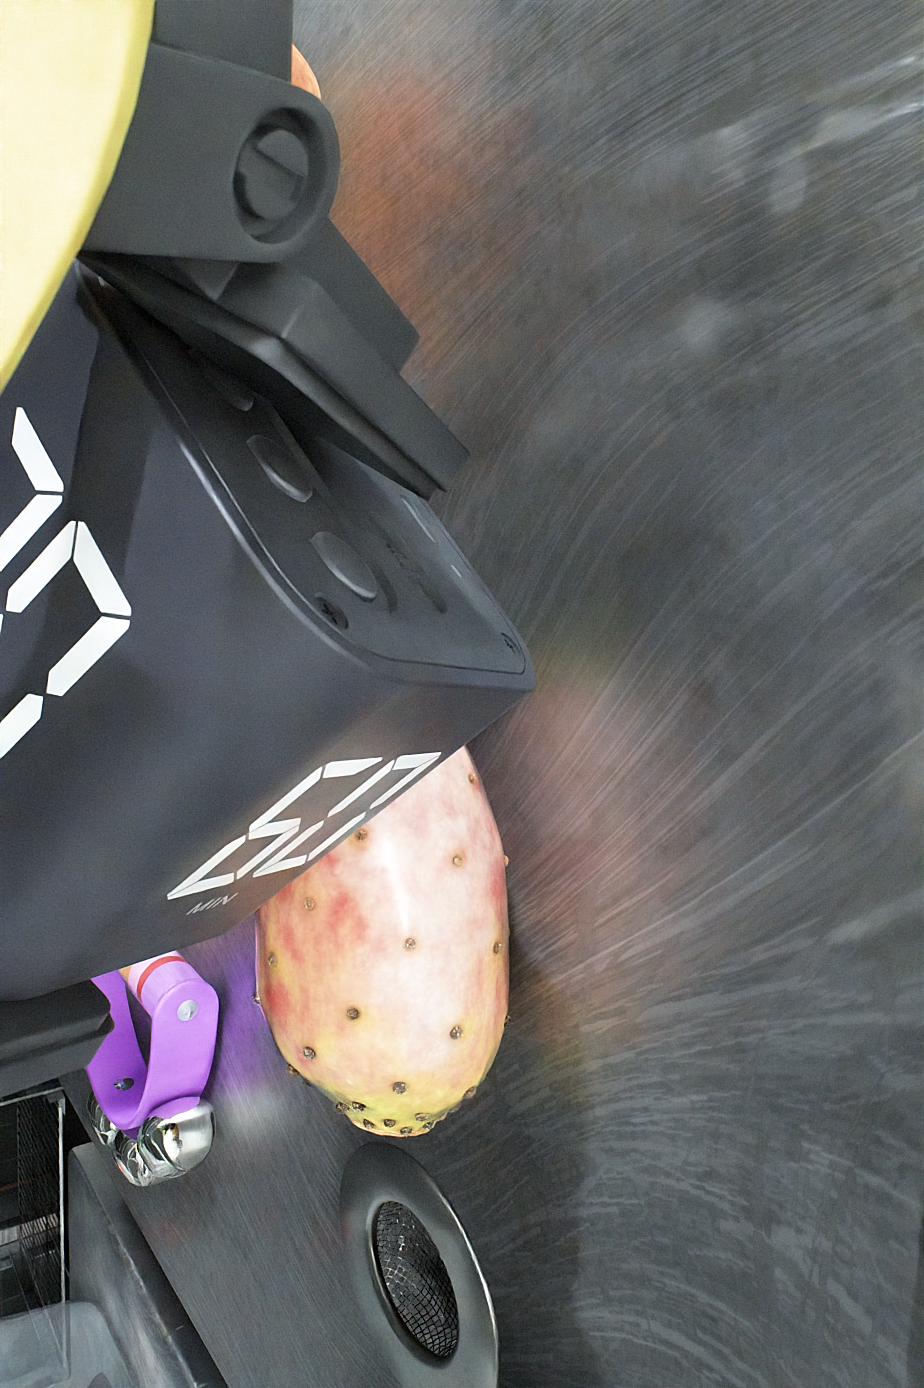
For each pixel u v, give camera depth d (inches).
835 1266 5.12
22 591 3.44
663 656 6.10
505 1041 7.49
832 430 5.09
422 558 4.53
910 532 4.75
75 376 3.38
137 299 3.45
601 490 6.53
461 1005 6.31
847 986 5.06
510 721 7.38
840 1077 5.10
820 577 5.17
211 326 2.92
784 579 5.36
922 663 4.71
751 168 5.47
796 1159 5.33
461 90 7.75
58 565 3.36
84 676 3.28
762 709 5.49
